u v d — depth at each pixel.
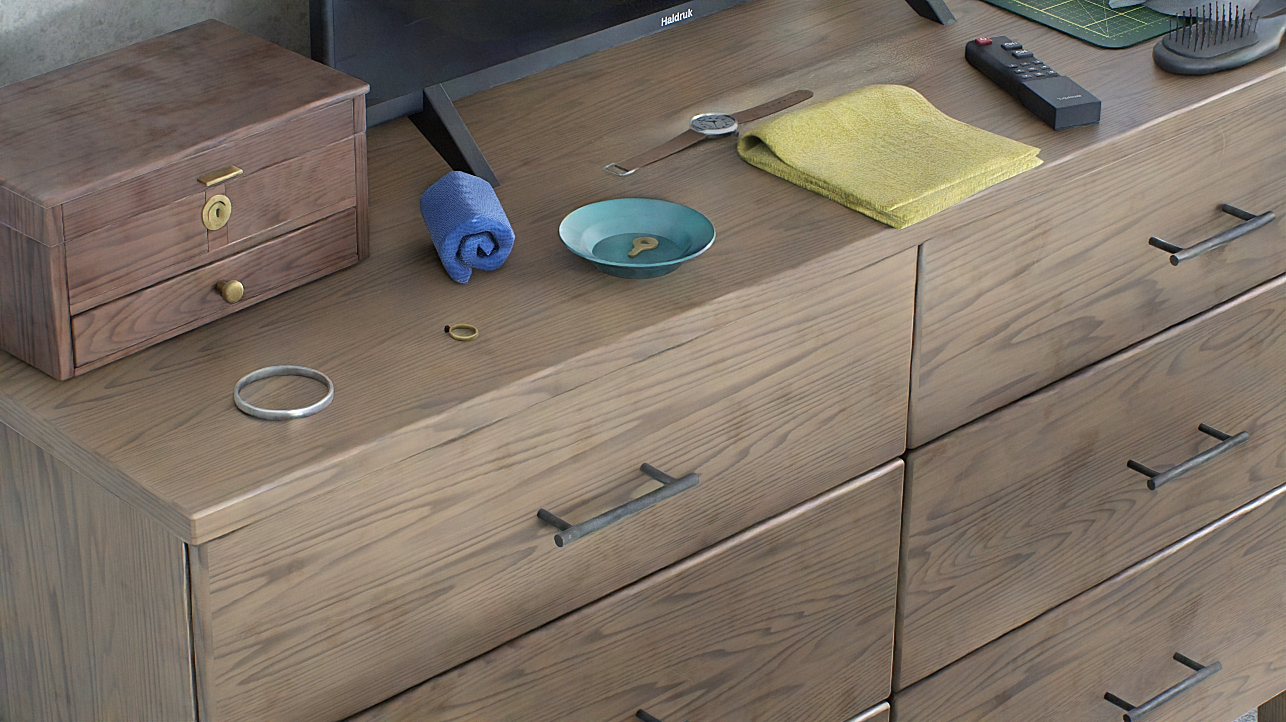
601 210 2.372
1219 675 3.021
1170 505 2.849
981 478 2.626
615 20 2.584
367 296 2.283
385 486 2.139
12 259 2.143
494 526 2.230
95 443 2.085
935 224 2.432
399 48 2.431
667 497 2.285
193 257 2.202
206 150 2.173
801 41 2.729
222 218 2.207
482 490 2.208
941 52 2.711
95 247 2.133
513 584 2.266
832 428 2.461
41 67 2.395
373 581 2.164
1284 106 2.745
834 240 2.377
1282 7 2.812
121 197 2.135
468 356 2.202
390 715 2.225
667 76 2.655
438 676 2.254
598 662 2.364
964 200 2.448
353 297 2.281
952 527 2.622
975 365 2.563
